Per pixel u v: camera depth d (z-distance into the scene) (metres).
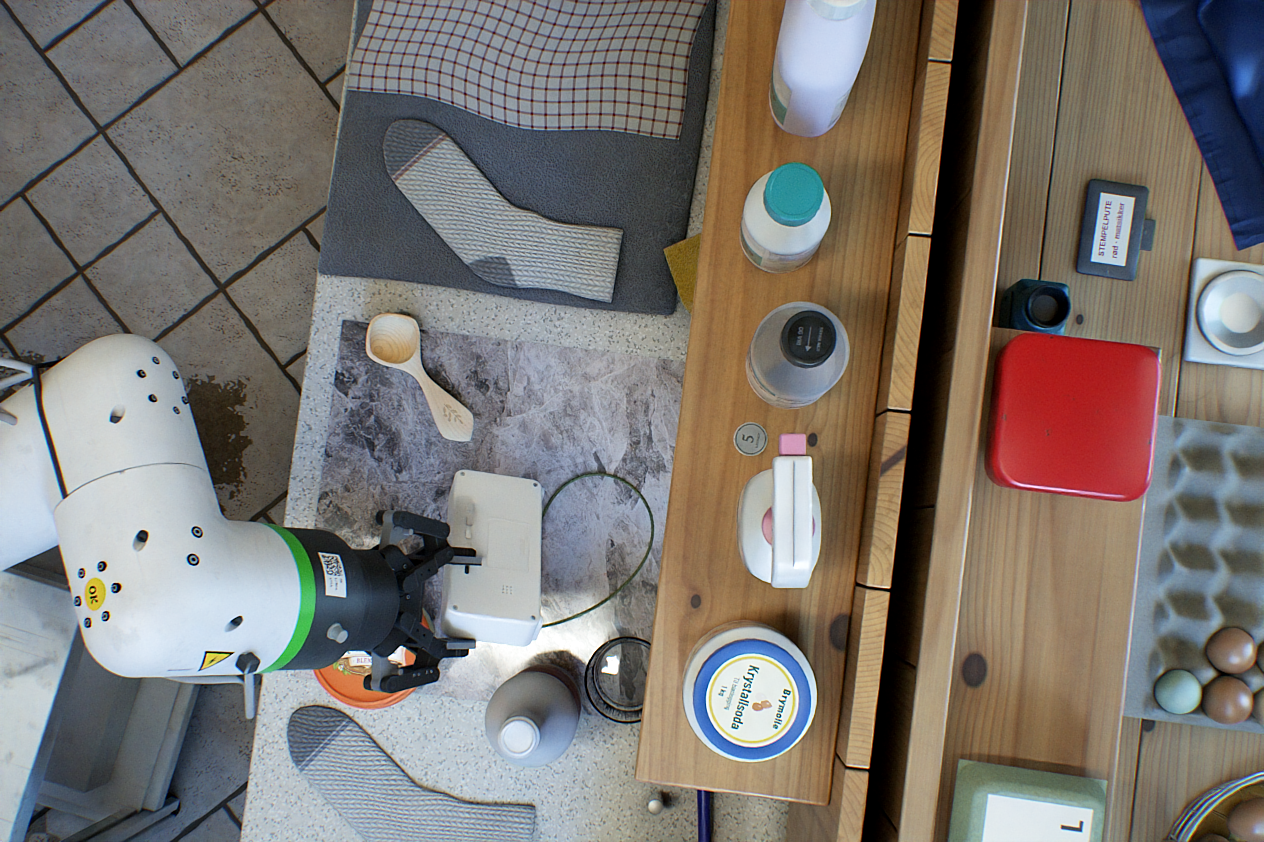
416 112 1.705
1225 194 1.724
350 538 1.688
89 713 2.336
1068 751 1.264
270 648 1.135
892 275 1.316
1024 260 1.728
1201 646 1.673
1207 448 1.697
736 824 1.662
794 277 1.321
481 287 1.693
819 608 1.305
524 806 1.664
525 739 1.392
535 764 1.491
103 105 2.644
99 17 2.653
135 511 1.079
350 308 1.704
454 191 1.690
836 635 1.304
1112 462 1.216
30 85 2.650
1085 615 1.270
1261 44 1.723
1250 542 1.679
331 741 1.669
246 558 1.114
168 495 1.091
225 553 1.101
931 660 1.226
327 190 2.626
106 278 2.627
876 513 1.239
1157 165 1.730
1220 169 1.726
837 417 1.314
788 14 1.170
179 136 2.638
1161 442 1.688
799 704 1.173
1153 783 1.692
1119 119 1.733
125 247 2.629
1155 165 1.730
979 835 1.192
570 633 1.677
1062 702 1.266
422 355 1.698
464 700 1.677
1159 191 1.728
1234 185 1.725
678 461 1.315
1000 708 1.267
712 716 1.174
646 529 1.681
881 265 1.320
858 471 1.311
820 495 1.310
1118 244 1.713
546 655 1.676
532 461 1.688
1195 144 1.730
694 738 1.302
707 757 1.301
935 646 1.227
